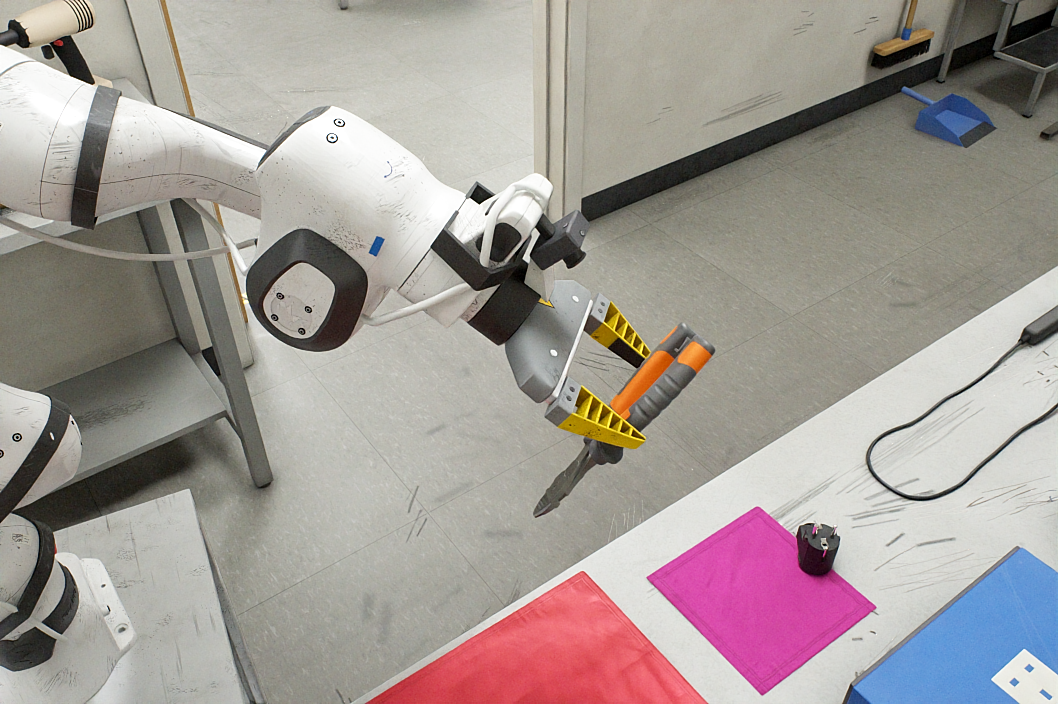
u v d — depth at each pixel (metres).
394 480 2.221
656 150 3.092
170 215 2.189
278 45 4.215
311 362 2.550
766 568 0.991
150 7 1.909
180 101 2.048
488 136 3.535
